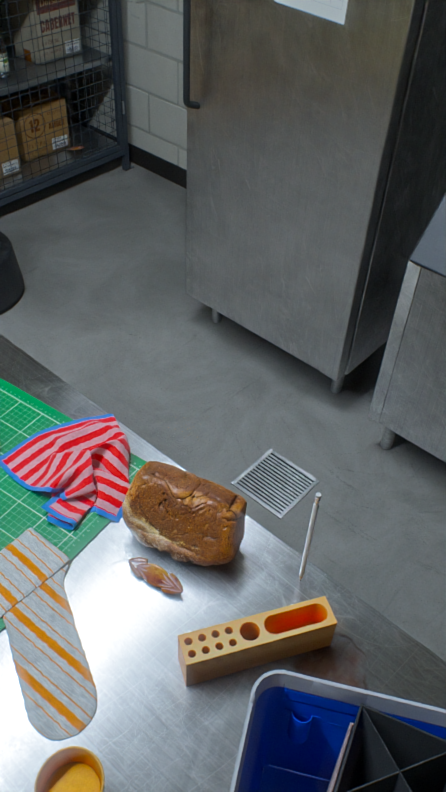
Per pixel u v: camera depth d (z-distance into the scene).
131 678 0.871
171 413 2.462
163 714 0.842
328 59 1.799
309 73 1.856
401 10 1.614
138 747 0.814
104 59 3.313
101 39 3.478
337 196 1.994
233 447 2.362
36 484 1.066
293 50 1.853
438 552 2.101
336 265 2.124
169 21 3.138
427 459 2.363
